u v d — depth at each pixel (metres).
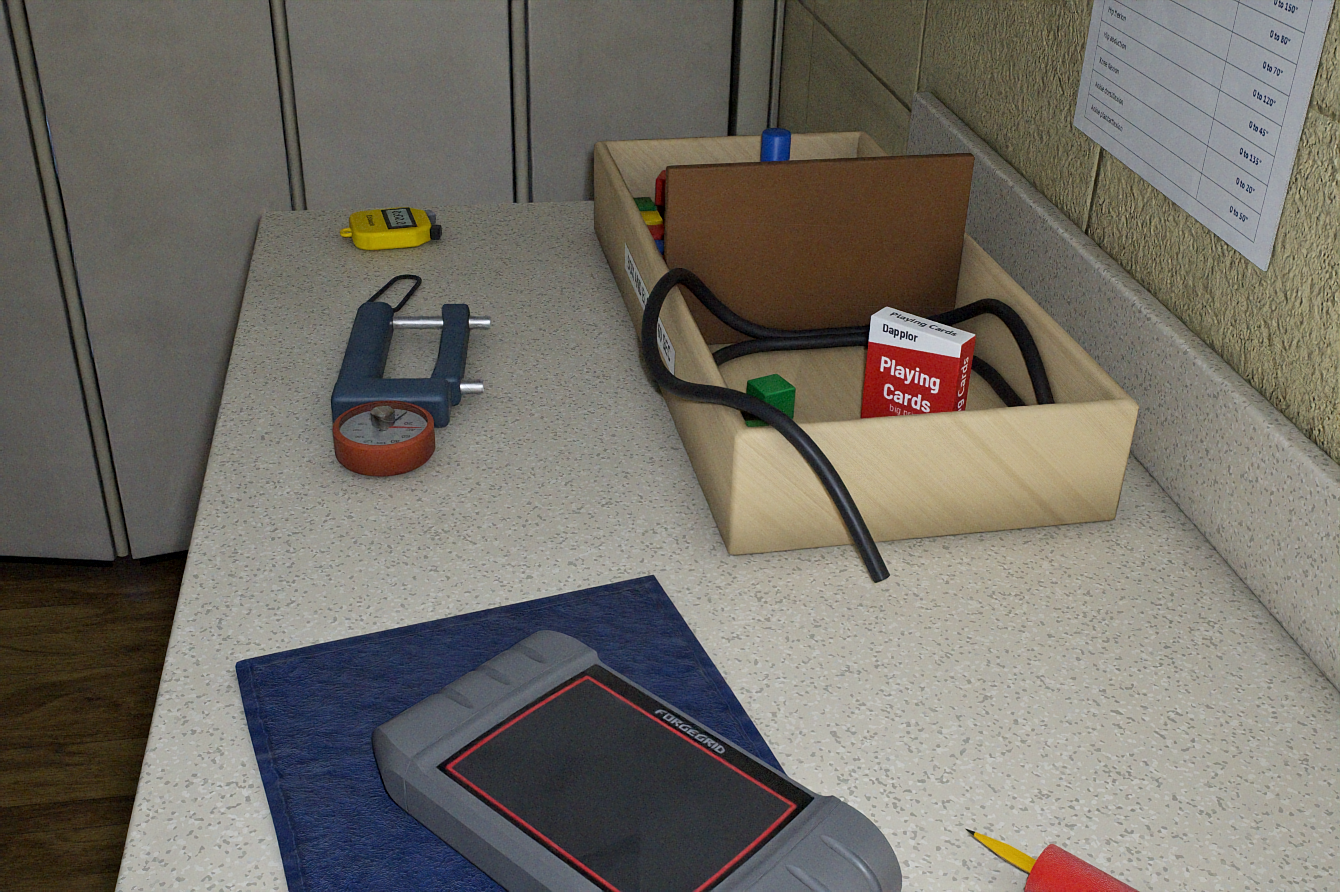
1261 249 0.851
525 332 1.140
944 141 1.315
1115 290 1.002
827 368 1.073
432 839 0.664
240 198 1.944
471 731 0.673
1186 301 0.945
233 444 0.978
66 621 2.048
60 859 1.663
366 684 0.759
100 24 1.779
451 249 1.282
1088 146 1.072
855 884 0.601
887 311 0.942
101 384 1.997
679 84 1.960
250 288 1.200
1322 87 0.789
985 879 0.657
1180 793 0.708
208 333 2.017
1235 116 0.870
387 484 0.938
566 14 1.857
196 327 2.007
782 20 1.937
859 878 0.603
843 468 0.860
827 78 1.751
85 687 1.925
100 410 2.018
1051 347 0.970
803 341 1.093
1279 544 0.822
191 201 1.922
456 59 1.867
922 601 0.841
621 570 0.861
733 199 1.046
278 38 1.865
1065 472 0.894
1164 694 0.773
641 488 0.942
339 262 1.251
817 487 0.863
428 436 0.950
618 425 1.013
